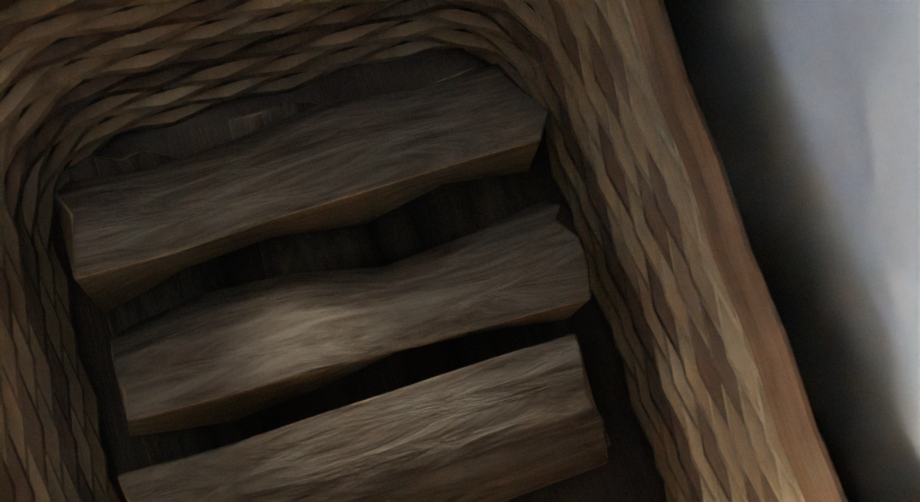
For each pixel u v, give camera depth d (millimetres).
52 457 798
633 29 719
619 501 886
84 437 850
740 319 679
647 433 887
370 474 775
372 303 798
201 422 814
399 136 816
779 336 670
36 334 833
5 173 847
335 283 812
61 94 869
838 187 691
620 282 860
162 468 757
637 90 749
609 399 902
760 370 672
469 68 957
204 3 838
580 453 807
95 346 910
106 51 848
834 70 653
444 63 958
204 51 883
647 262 802
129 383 779
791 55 702
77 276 784
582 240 910
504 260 809
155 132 945
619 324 891
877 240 662
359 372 857
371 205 836
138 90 895
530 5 878
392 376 871
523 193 935
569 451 803
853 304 718
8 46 807
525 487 811
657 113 720
